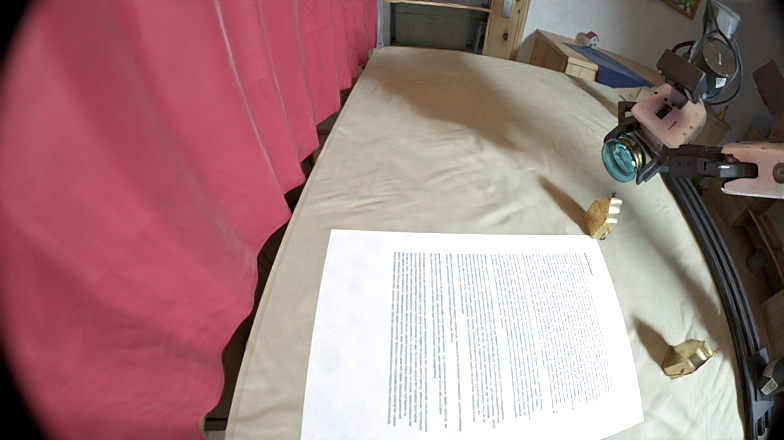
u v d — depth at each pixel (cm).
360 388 24.8
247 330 39.3
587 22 106.8
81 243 9.2
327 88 51.3
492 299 31.9
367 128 53.1
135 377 11.6
